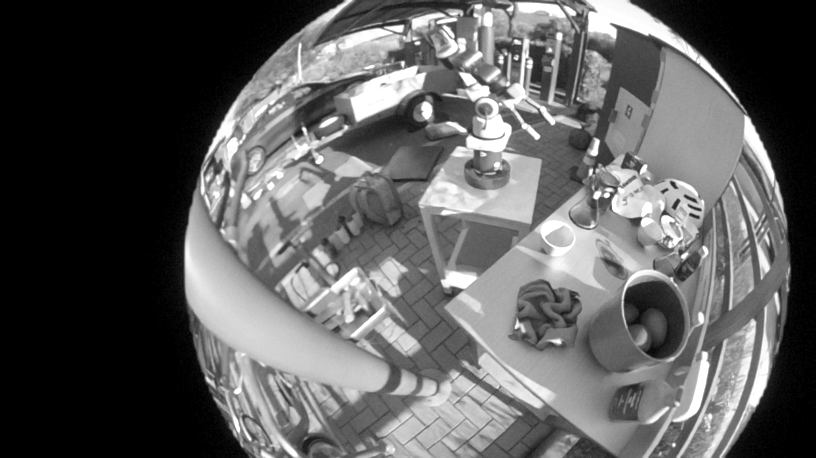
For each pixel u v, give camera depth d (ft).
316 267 3.409
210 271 0.216
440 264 3.533
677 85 1.313
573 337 1.255
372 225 5.613
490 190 2.582
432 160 6.900
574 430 1.645
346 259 5.034
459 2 6.626
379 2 3.294
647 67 2.923
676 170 2.328
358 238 5.374
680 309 0.987
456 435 3.245
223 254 0.297
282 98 6.852
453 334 4.223
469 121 8.857
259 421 2.323
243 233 5.712
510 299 1.553
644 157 2.659
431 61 12.670
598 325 1.186
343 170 7.088
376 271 4.880
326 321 1.569
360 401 3.415
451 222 5.633
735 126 0.769
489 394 3.662
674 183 1.950
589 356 1.345
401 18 10.345
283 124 8.382
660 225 1.769
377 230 5.497
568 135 8.511
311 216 5.865
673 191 1.883
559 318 1.347
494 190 2.583
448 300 4.589
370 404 3.410
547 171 6.874
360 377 1.190
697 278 1.658
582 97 11.757
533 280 1.630
